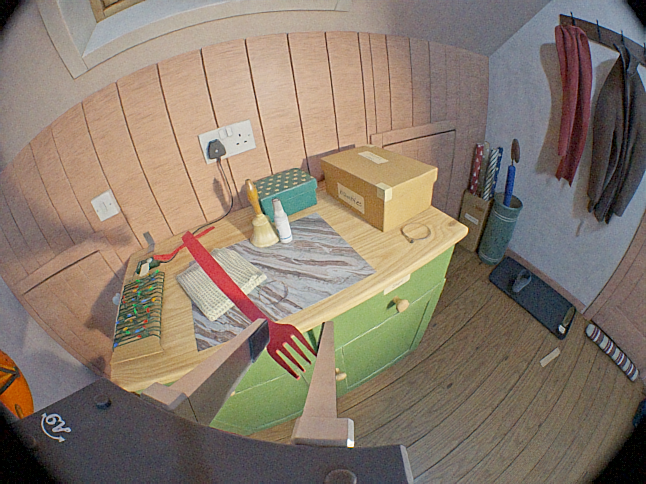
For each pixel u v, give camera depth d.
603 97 0.351
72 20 0.124
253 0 0.358
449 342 0.955
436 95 0.863
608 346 0.435
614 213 0.506
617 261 0.501
